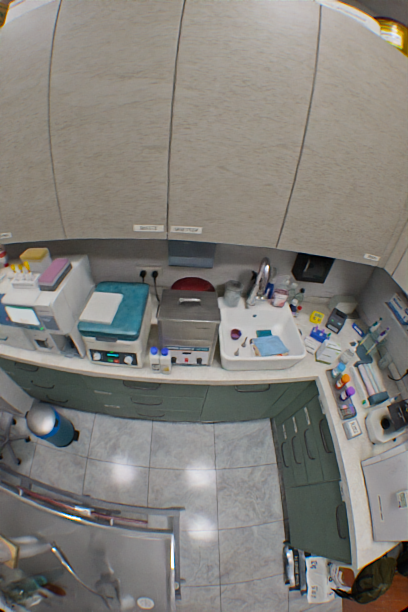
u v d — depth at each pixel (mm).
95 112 445
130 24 241
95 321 841
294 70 358
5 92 290
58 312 729
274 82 398
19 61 221
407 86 265
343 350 1158
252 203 684
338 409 858
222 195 666
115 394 1157
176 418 1441
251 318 1176
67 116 433
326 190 633
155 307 1301
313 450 937
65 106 407
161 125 502
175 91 429
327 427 877
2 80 247
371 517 422
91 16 183
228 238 776
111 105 438
